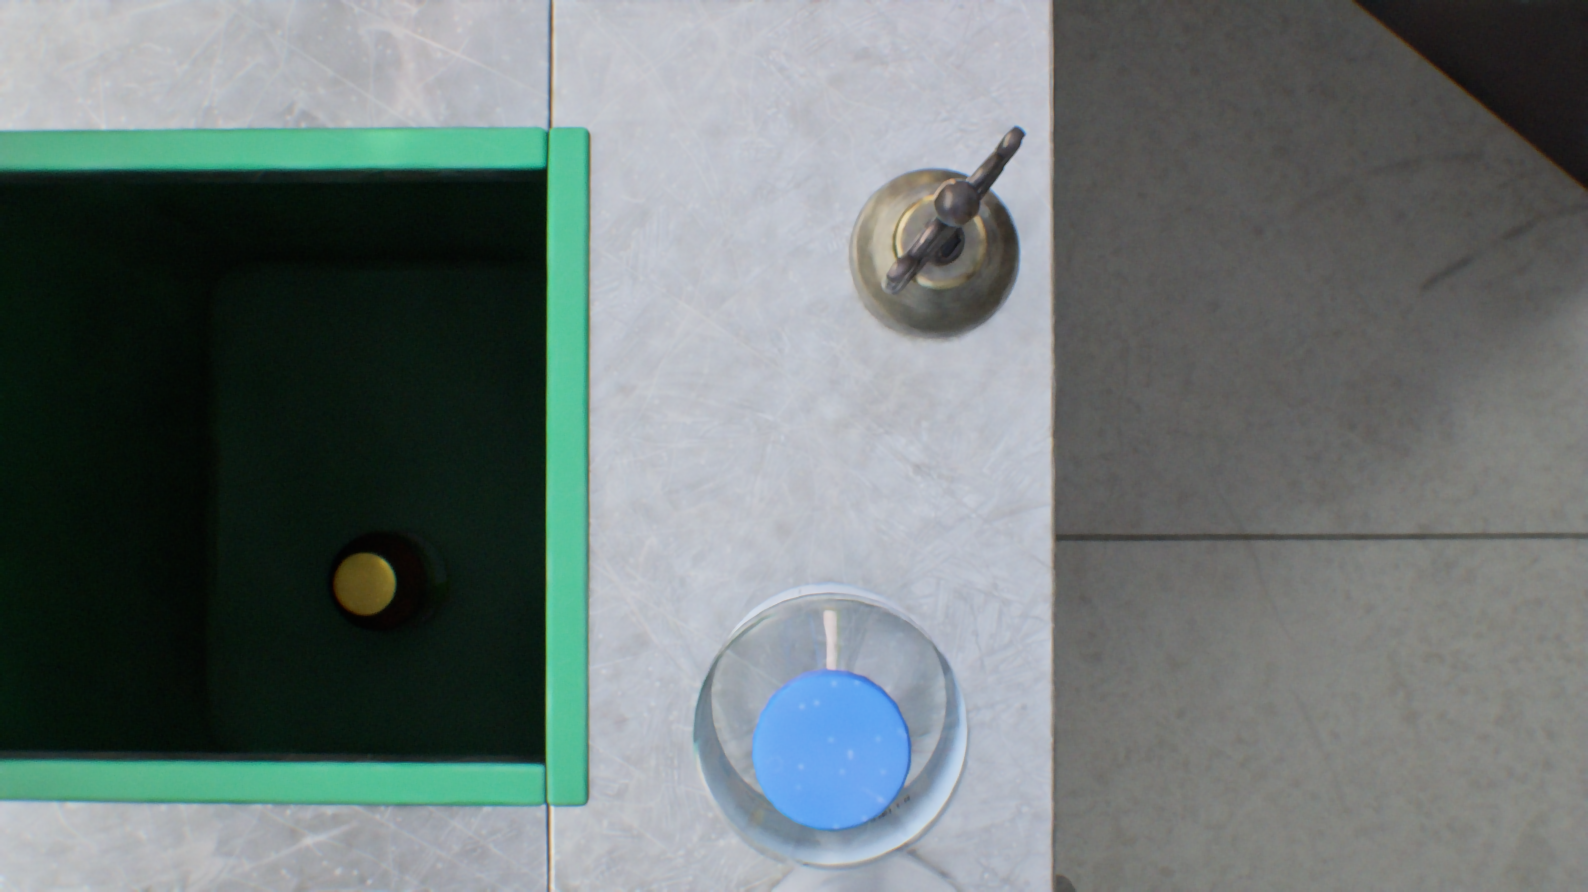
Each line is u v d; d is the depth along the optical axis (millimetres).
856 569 828
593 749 827
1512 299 1732
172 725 1606
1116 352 1731
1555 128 1669
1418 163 1735
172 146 828
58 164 828
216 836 826
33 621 1344
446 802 822
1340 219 1734
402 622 1577
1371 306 1732
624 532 829
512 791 822
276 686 1686
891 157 832
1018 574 828
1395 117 1736
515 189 1409
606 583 829
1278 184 1734
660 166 833
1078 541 1727
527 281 1694
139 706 1535
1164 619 1726
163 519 1589
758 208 832
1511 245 1733
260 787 822
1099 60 1737
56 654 1381
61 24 835
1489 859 1720
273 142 828
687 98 833
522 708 1685
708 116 833
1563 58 1547
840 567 828
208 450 1688
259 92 834
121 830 827
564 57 834
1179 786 1722
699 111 833
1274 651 1725
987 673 827
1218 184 1735
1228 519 1728
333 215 1503
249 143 828
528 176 848
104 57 834
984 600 828
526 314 1693
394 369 1692
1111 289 1733
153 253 1553
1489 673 1724
